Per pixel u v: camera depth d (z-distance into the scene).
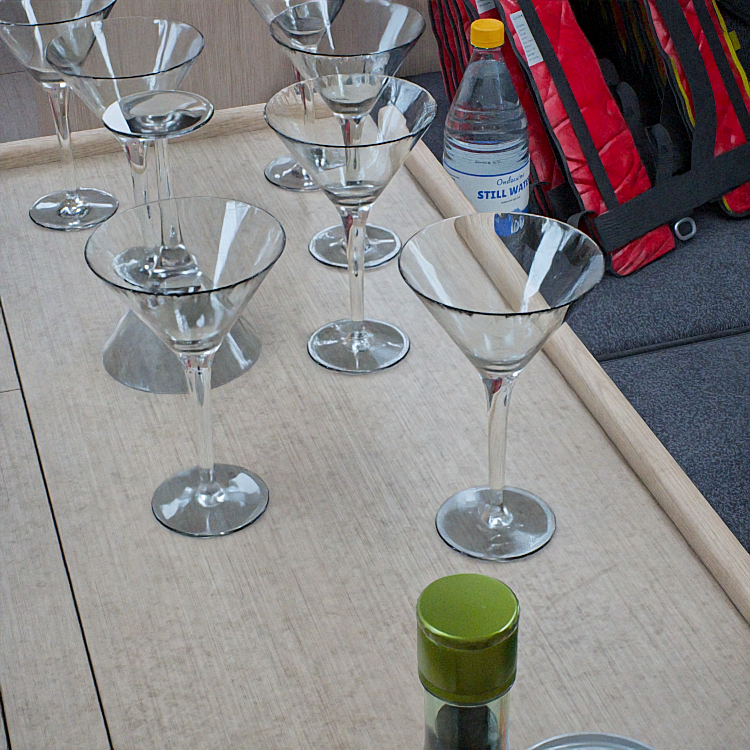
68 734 0.880
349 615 0.954
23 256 1.313
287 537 1.014
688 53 1.841
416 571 0.985
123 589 0.977
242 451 1.089
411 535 1.013
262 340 1.202
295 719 0.886
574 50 1.767
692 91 1.838
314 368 1.169
